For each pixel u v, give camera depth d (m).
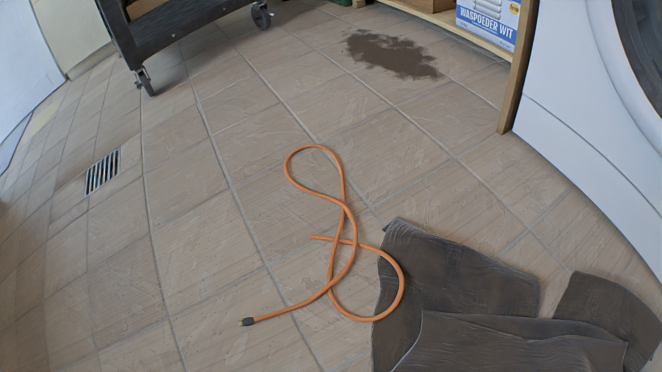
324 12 1.190
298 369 0.403
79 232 0.623
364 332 0.427
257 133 0.731
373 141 0.660
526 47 0.460
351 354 0.409
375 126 0.689
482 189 0.549
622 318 0.328
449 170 0.586
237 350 0.428
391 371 0.360
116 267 0.546
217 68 0.998
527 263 0.447
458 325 0.400
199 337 0.445
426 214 0.534
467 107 0.695
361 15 1.118
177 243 0.566
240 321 0.447
